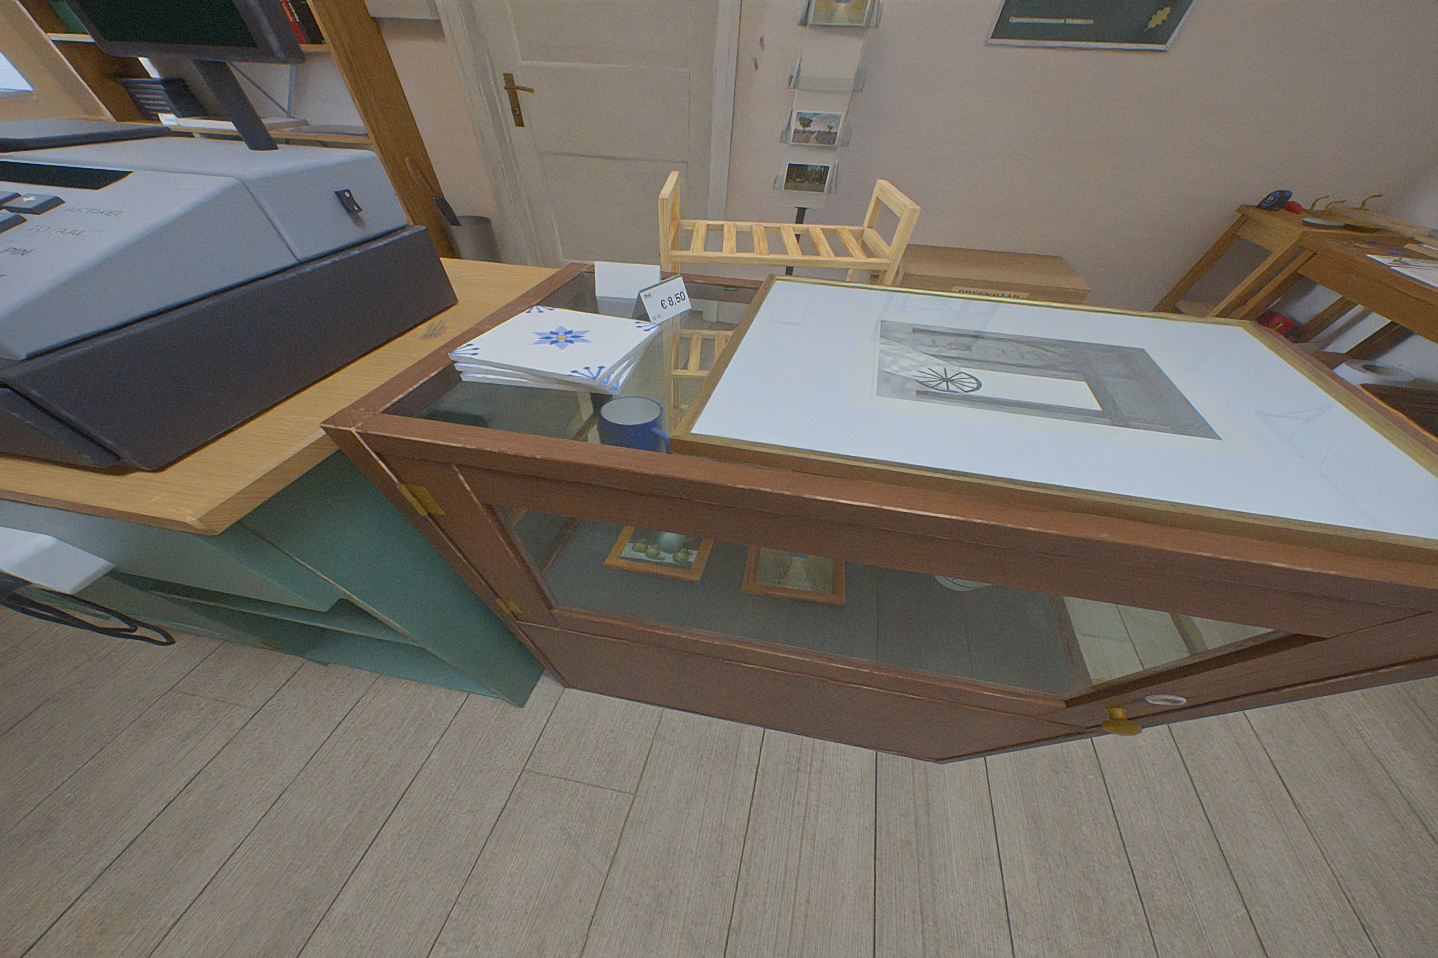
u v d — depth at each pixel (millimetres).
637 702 1059
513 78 1939
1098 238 1936
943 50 1577
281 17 346
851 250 831
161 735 980
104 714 1006
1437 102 1467
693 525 368
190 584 482
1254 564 277
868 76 1664
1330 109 1522
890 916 806
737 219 2140
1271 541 286
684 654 665
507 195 2234
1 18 2018
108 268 295
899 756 993
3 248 294
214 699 1046
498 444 334
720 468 322
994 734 717
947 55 1584
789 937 783
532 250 2505
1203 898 837
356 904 797
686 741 1002
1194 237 1872
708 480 312
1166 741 1032
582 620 631
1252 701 435
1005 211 1920
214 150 413
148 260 312
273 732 990
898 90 1679
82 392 291
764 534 359
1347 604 296
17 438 305
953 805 930
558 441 338
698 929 787
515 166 2194
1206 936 800
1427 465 326
